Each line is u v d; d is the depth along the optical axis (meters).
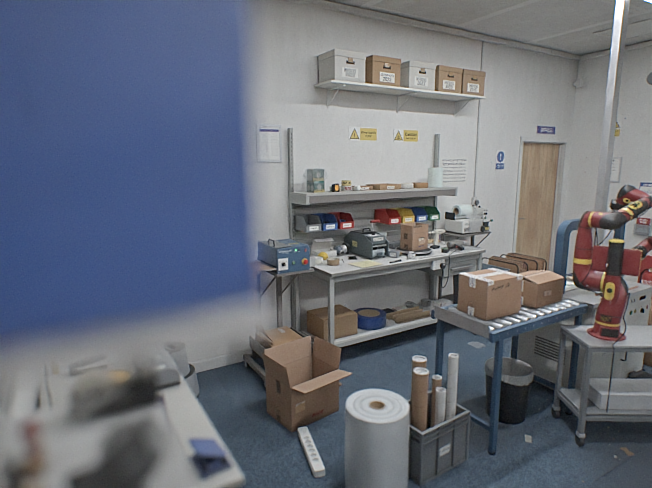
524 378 2.899
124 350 0.321
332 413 3.120
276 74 3.737
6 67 0.274
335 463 2.604
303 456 2.667
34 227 0.294
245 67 0.355
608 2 3.937
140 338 0.326
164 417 0.787
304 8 3.779
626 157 5.529
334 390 3.102
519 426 2.961
